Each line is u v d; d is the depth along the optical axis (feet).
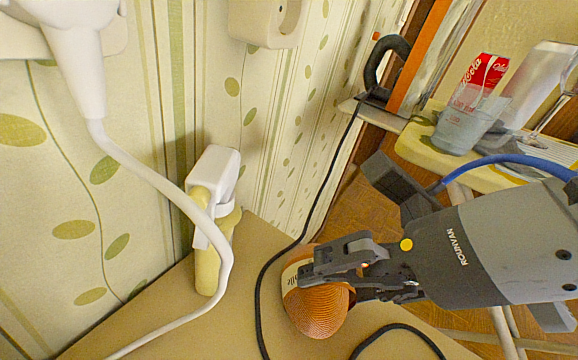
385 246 0.697
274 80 1.098
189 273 1.058
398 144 1.218
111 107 0.580
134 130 0.654
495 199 0.572
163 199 0.860
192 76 0.729
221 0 0.694
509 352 1.672
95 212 0.667
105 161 0.626
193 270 1.072
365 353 0.943
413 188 0.781
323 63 1.439
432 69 1.368
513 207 0.531
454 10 1.279
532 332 3.794
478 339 2.200
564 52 1.402
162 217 0.897
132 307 0.911
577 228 0.461
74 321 0.780
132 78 0.590
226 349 0.864
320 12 1.157
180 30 0.634
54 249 0.622
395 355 0.959
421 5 4.805
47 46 0.339
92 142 0.580
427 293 0.620
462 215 0.601
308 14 1.083
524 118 1.606
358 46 1.802
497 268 0.523
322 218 4.152
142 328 0.865
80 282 0.731
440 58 1.338
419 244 0.637
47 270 0.633
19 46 0.319
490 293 0.546
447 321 3.644
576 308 4.345
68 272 0.683
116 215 0.728
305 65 1.271
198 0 0.638
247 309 0.987
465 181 1.088
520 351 2.148
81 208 0.630
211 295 0.988
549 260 0.476
